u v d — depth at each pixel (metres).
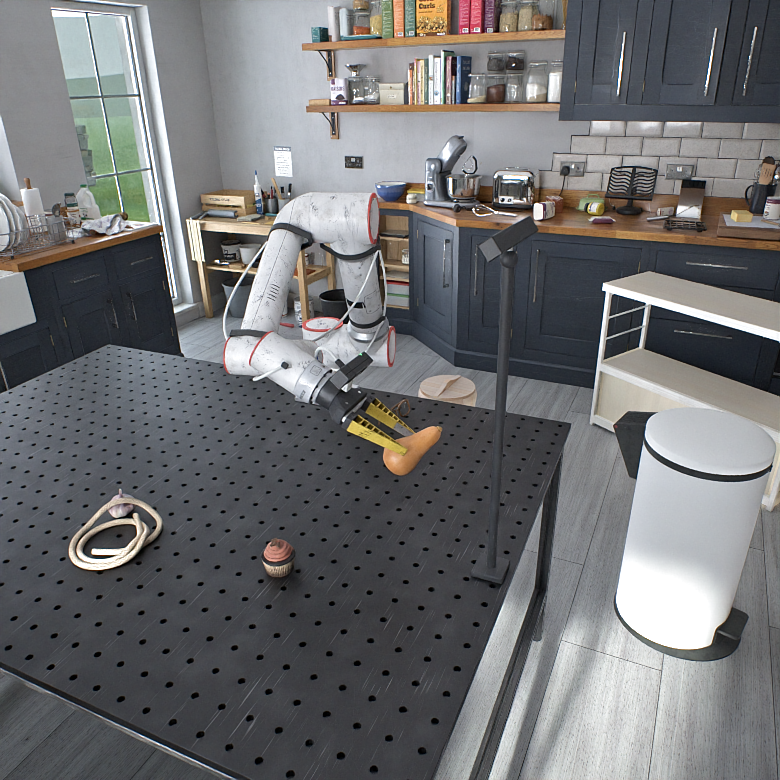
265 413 1.817
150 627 1.099
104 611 1.135
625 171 3.644
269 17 4.277
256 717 0.937
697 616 1.907
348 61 4.171
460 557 1.248
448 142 3.851
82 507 1.422
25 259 3.004
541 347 3.752
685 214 3.573
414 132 4.178
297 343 1.242
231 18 4.396
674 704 1.814
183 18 4.342
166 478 1.523
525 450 1.604
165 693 0.977
